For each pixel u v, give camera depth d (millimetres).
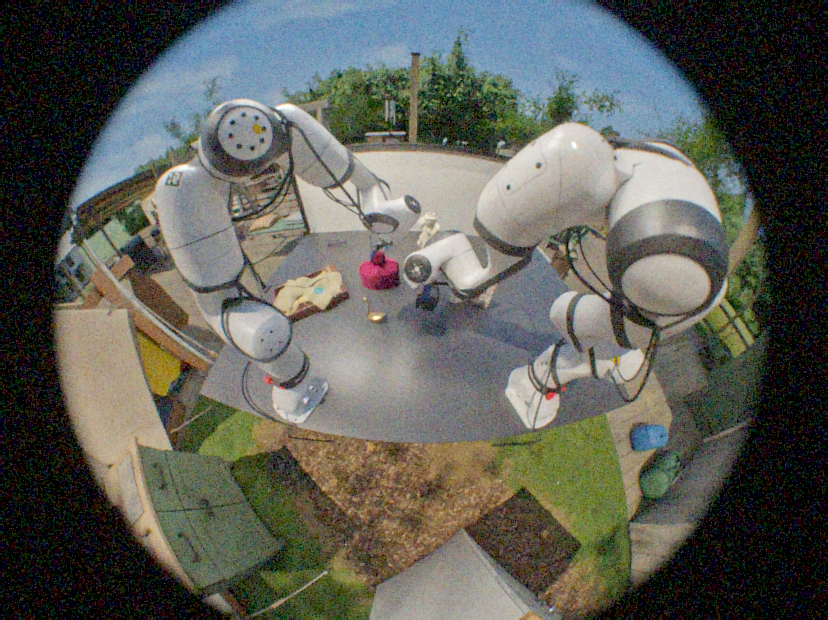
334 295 738
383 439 446
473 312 775
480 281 348
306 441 953
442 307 788
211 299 218
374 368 594
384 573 448
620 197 87
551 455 891
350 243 1147
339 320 722
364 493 782
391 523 670
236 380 504
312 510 666
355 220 1220
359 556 511
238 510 442
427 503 758
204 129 81
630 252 76
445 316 755
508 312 783
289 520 591
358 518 675
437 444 1005
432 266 387
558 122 7451
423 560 504
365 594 334
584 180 96
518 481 809
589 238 3871
